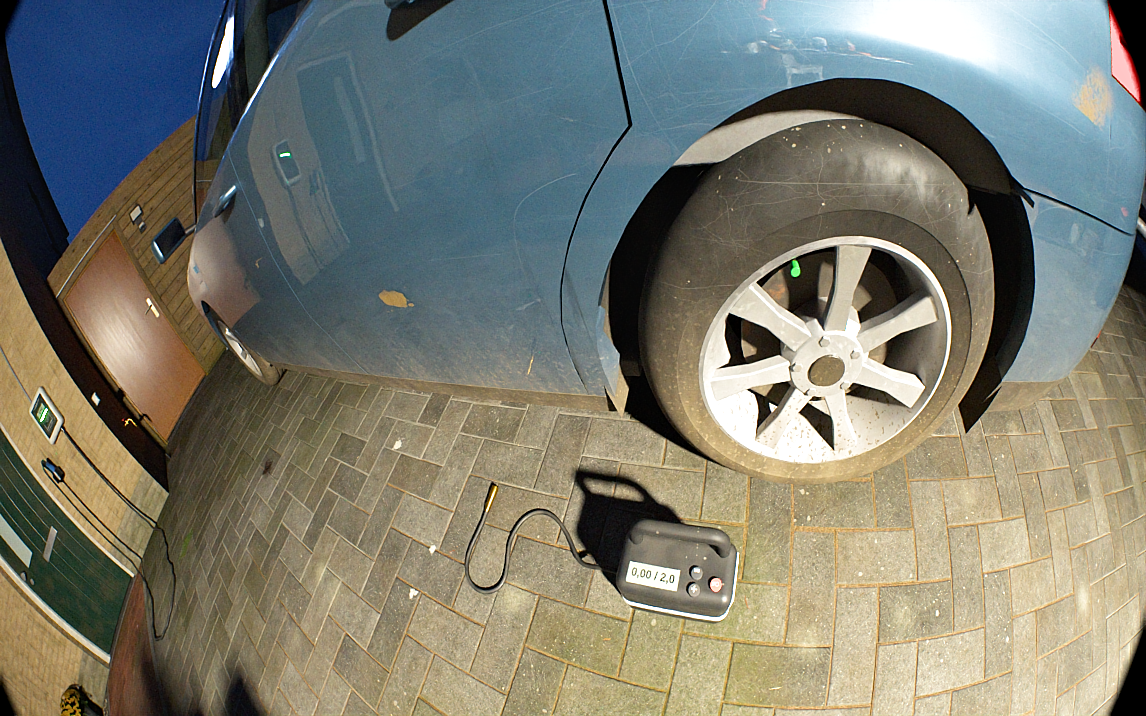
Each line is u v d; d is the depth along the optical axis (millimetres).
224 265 894
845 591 490
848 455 528
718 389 560
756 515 663
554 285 486
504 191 412
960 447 497
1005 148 129
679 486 769
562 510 827
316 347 999
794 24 199
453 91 349
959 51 119
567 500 842
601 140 337
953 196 213
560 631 652
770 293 485
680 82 273
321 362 1105
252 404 1841
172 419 2498
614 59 282
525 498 878
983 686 191
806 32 198
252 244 717
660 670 546
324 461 1222
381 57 341
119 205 1598
